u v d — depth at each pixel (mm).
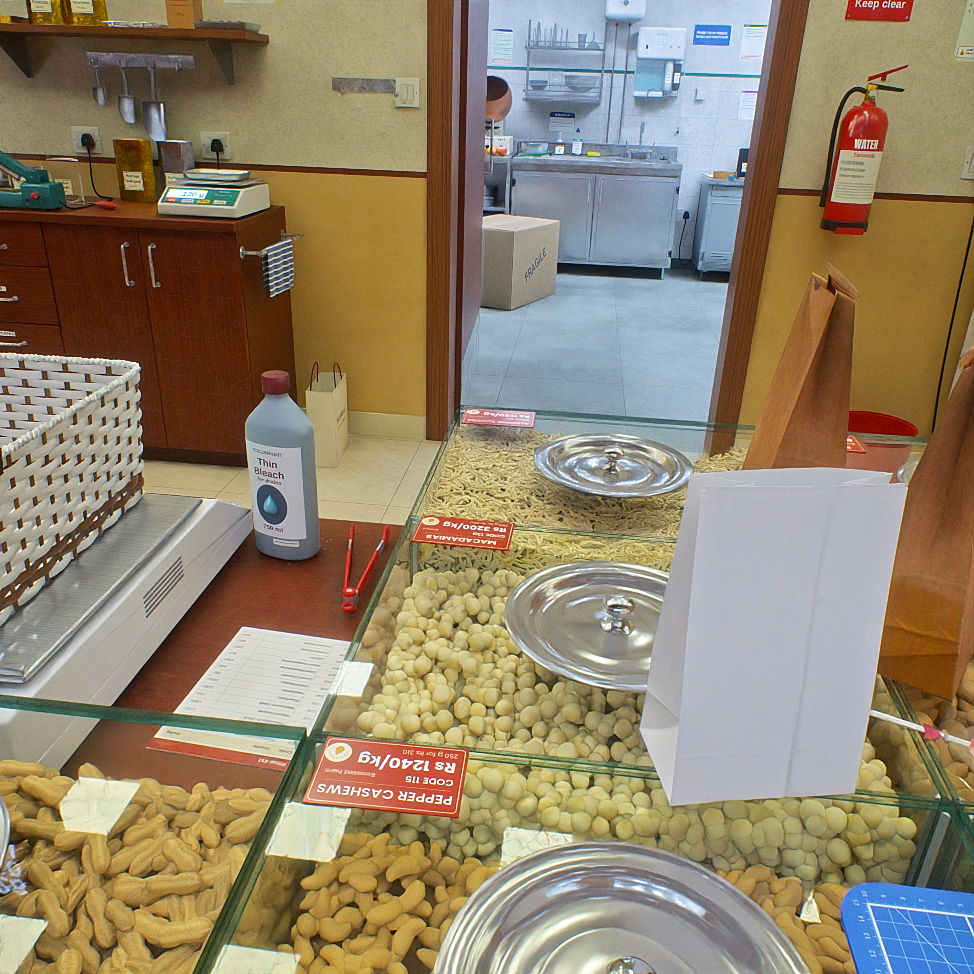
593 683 614
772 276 3049
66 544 867
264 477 1099
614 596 688
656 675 546
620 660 657
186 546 989
